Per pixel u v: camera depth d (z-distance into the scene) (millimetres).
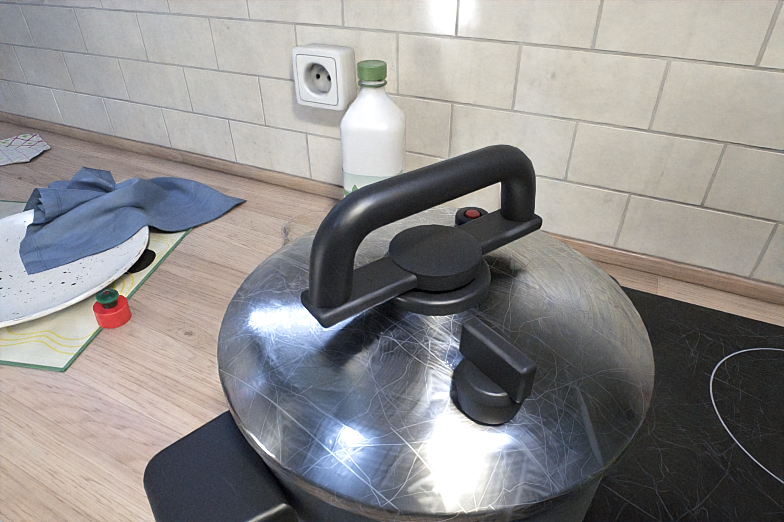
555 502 190
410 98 627
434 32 569
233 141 802
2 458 398
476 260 242
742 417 421
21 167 873
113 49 813
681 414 425
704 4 446
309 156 750
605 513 355
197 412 437
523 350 223
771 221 517
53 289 565
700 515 352
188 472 233
